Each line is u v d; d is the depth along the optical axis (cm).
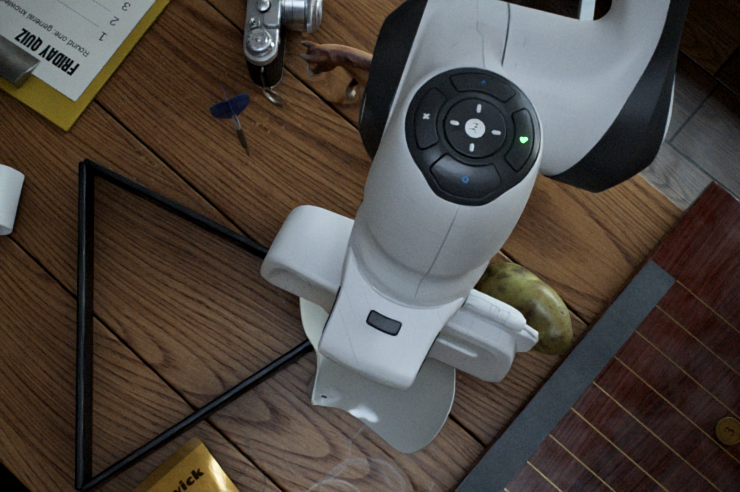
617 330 82.8
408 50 49.6
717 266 84.3
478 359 64.1
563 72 49.9
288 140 88.8
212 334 84.5
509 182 43.5
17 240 86.1
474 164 43.2
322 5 92.0
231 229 86.7
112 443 82.2
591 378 81.8
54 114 88.5
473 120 43.8
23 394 83.0
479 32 49.1
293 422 82.9
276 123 89.1
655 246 86.5
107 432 82.4
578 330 85.2
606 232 87.3
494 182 43.3
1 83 89.1
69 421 82.5
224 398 80.2
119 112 89.1
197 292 85.3
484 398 83.7
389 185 45.5
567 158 52.1
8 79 87.8
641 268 84.2
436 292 52.8
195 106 89.3
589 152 51.3
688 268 84.2
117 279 85.5
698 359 82.4
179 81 89.9
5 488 104.2
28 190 87.2
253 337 84.5
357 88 90.1
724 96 170.0
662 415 81.2
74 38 90.1
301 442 82.5
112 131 88.6
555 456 80.3
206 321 84.8
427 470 82.2
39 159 87.9
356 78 78.0
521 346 62.6
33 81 89.2
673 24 48.7
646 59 49.6
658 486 79.9
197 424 82.7
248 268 85.9
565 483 79.8
